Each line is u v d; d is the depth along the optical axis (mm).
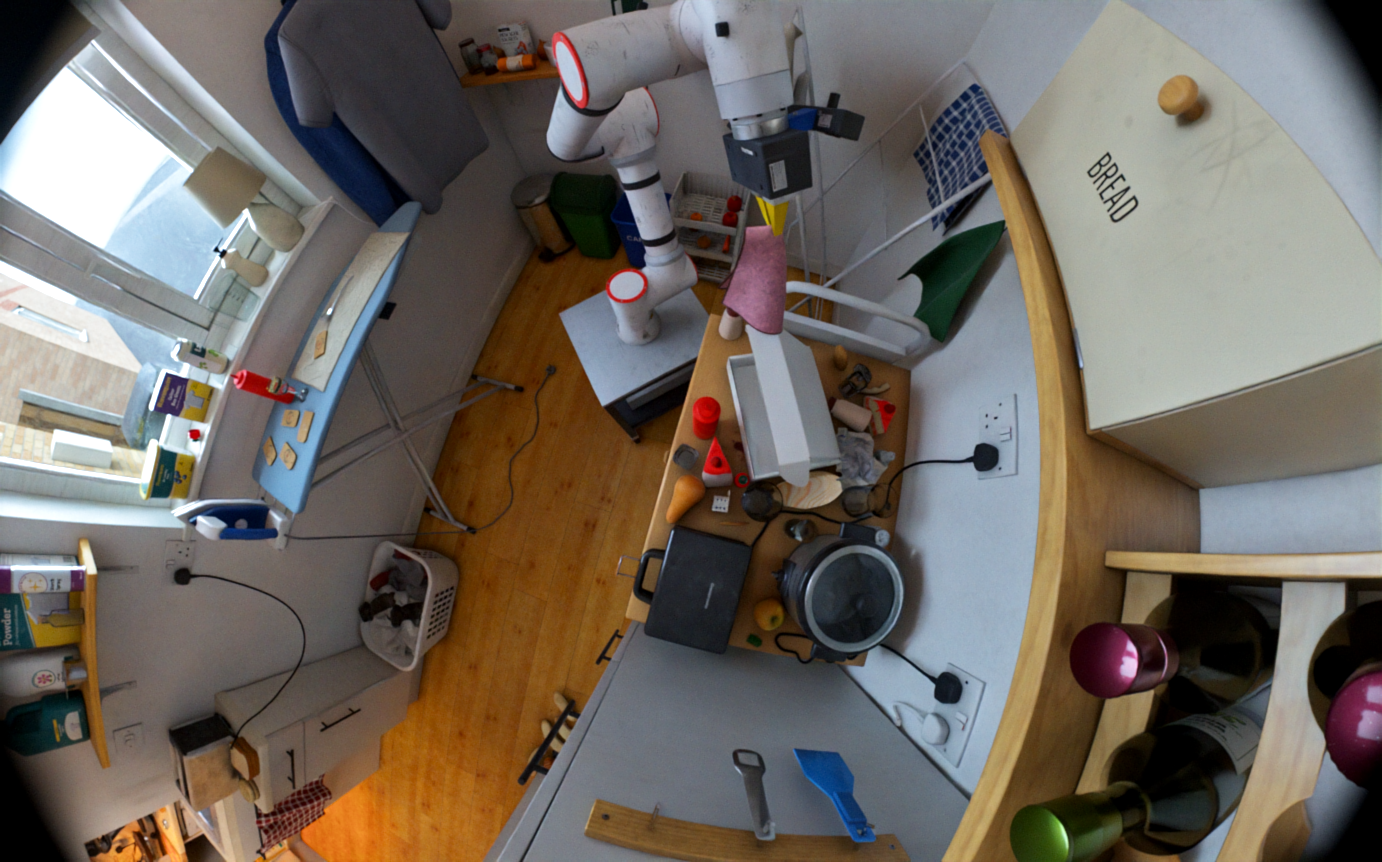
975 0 405
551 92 1012
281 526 539
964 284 547
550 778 242
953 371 632
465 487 1467
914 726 427
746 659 684
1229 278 60
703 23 188
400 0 387
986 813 107
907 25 550
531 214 1451
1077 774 103
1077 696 118
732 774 310
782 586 633
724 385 800
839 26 623
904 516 700
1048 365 180
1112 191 128
